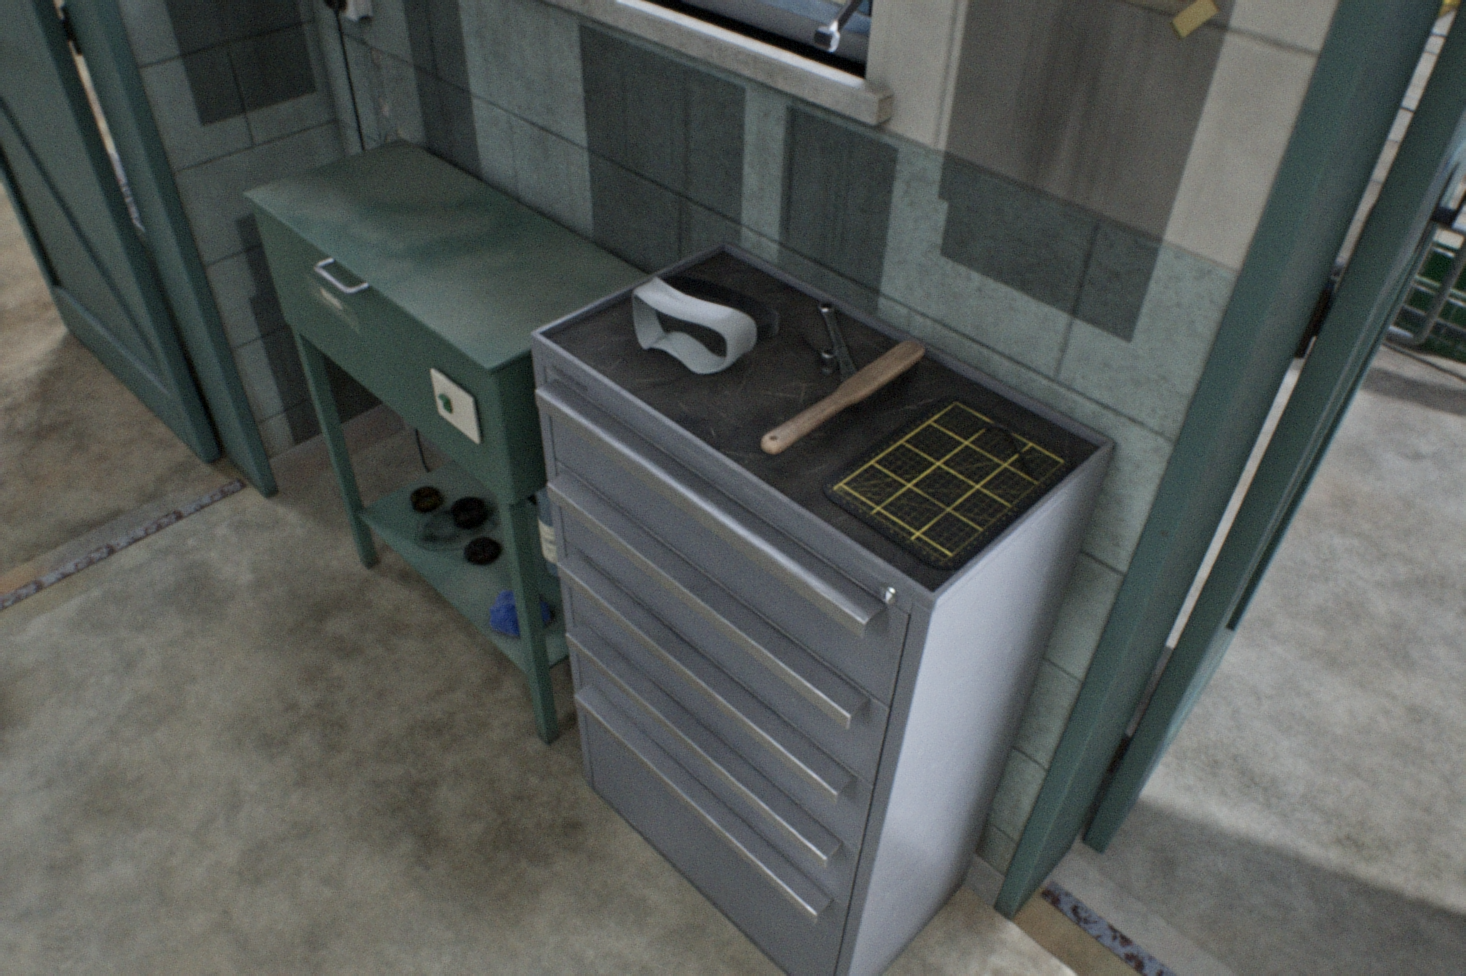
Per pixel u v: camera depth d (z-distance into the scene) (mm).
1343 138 856
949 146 1118
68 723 1983
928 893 1609
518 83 1624
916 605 985
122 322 2520
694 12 1311
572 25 1466
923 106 1118
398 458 2579
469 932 1707
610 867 1799
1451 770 1965
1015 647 1253
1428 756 1988
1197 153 932
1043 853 1618
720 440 1143
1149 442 1113
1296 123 856
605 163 1562
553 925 1719
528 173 1722
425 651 2138
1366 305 1080
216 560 2311
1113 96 963
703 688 1309
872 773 1183
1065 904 1759
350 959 1666
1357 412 2802
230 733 1978
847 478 1098
